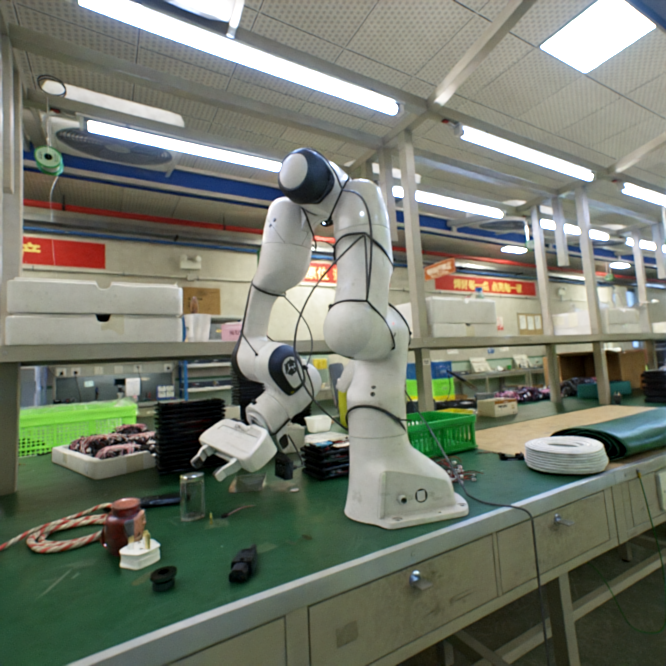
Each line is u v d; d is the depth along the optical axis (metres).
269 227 0.865
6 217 1.092
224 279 5.733
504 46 2.815
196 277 5.541
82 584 0.546
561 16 2.609
